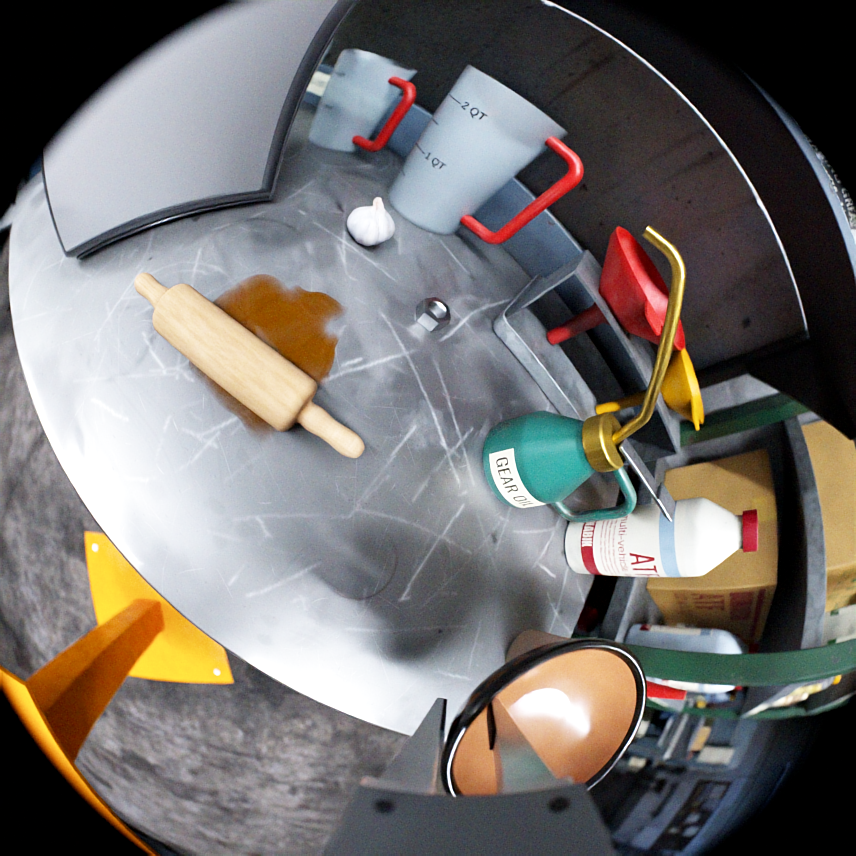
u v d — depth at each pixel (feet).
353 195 0.920
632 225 0.943
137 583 2.042
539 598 0.981
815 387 0.483
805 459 0.651
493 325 1.101
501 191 1.094
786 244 0.353
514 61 0.492
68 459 0.348
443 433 0.903
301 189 0.804
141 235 0.476
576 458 0.744
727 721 3.337
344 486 0.723
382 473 0.781
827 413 0.401
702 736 2.506
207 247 0.608
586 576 1.150
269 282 0.701
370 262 0.894
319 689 0.567
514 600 0.921
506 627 0.884
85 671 0.537
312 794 2.159
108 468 0.420
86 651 0.703
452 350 0.990
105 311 0.425
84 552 1.707
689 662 0.644
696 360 1.197
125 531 0.422
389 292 0.907
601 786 5.373
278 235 0.736
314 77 0.717
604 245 1.109
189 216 0.571
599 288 0.920
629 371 1.446
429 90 0.782
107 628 1.135
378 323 0.863
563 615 1.035
